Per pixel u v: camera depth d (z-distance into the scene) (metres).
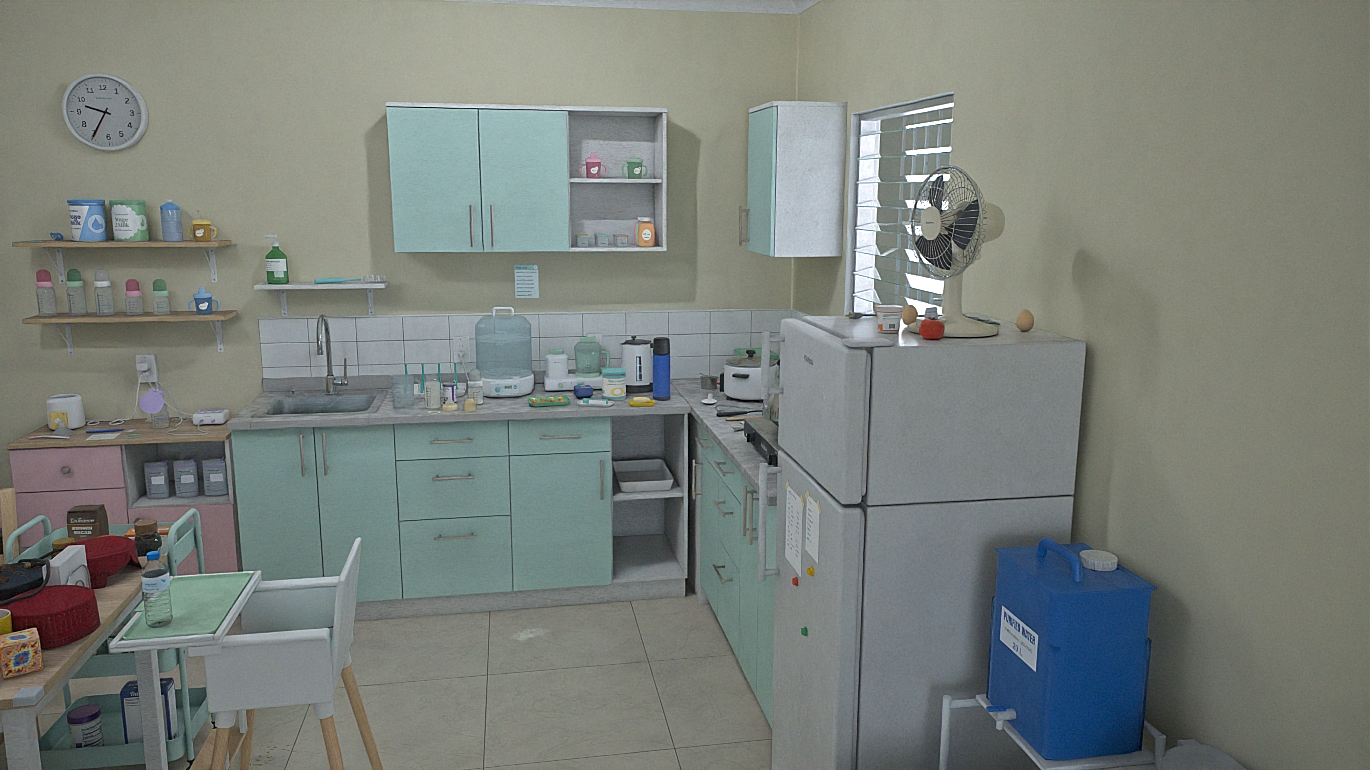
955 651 2.371
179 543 2.972
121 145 4.031
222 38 4.064
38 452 3.871
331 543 3.969
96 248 4.127
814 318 2.674
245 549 3.913
